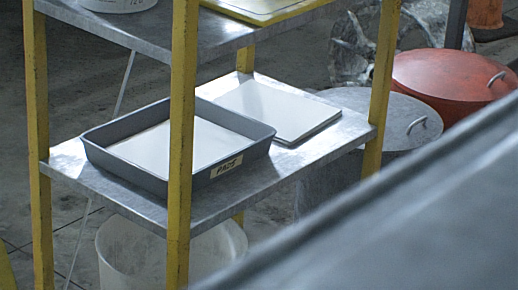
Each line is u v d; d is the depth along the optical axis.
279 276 0.258
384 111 2.249
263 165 2.068
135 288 2.025
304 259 0.265
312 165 2.097
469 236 0.219
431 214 0.226
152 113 2.163
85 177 1.982
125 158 2.012
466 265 0.209
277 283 0.255
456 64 2.895
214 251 2.277
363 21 3.653
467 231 0.221
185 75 1.689
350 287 0.200
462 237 0.218
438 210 0.227
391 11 2.135
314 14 1.919
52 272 2.167
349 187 2.538
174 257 1.852
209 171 1.963
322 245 0.272
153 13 1.837
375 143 2.272
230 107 2.262
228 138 2.112
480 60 2.954
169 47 1.706
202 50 1.705
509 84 2.851
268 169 2.055
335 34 3.623
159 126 2.140
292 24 1.875
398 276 0.204
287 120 2.224
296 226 0.276
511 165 0.248
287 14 1.847
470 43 3.501
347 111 2.310
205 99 2.200
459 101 2.753
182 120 1.724
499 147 0.258
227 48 1.753
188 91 1.709
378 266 0.207
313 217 0.280
